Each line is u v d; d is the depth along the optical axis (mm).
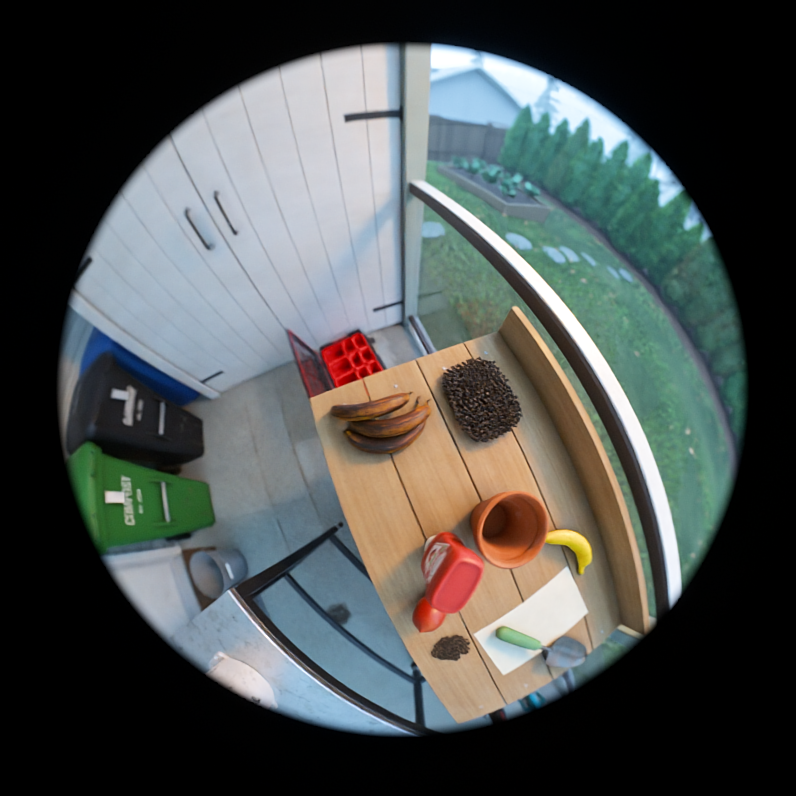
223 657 173
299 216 665
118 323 514
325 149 472
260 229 634
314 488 1146
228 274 720
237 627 224
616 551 272
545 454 403
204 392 1234
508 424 409
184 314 737
